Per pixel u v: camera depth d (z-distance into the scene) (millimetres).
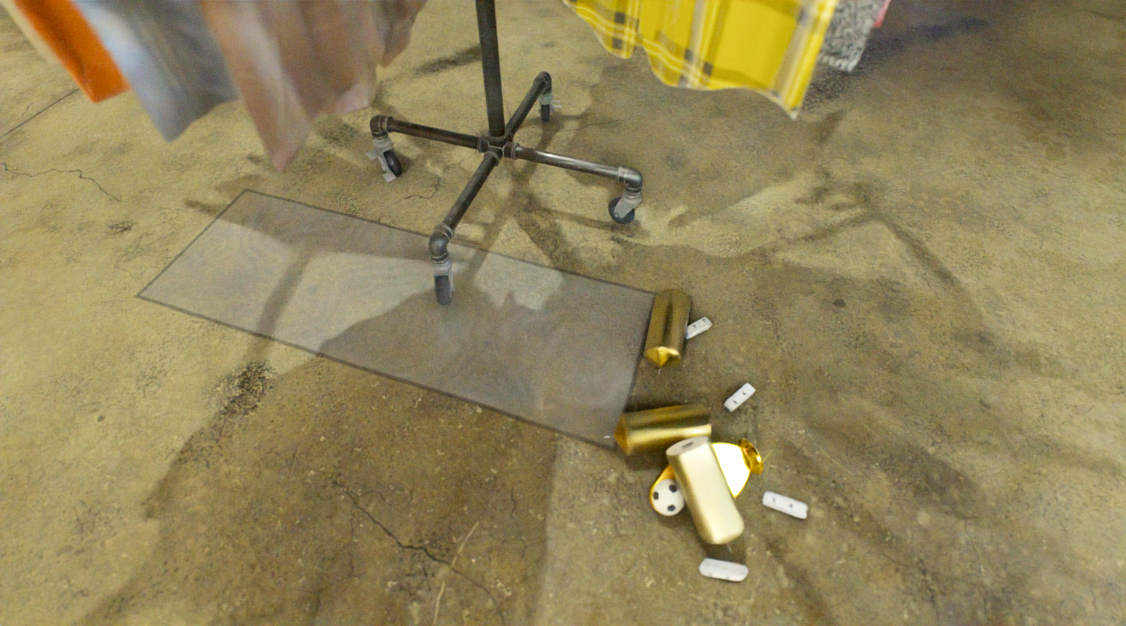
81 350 1001
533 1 1876
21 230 1196
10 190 1278
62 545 793
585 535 798
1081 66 1598
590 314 1047
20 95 1527
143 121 1447
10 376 968
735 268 1118
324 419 914
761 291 1080
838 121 1434
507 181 1290
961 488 838
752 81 600
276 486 845
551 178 1296
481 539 796
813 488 839
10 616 737
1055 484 842
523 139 1391
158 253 1151
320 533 802
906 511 818
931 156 1341
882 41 1694
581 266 1123
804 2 510
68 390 950
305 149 1370
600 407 926
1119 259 1129
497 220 1208
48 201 1254
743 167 1318
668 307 972
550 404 930
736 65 603
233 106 1489
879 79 1559
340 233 1186
